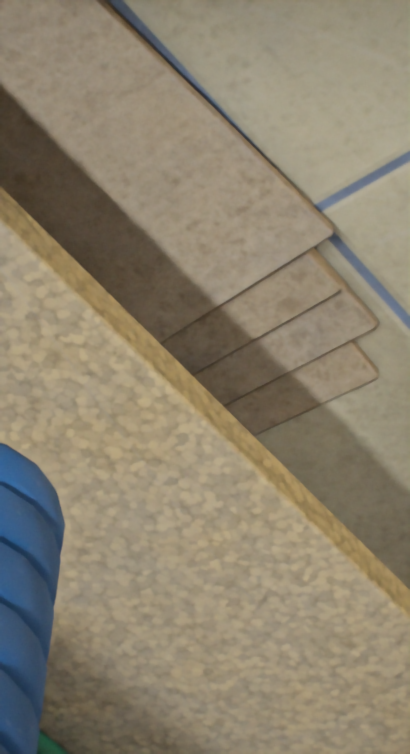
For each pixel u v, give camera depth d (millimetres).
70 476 530
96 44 633
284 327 731
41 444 523
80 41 632
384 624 565
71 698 597
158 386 506
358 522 821
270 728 602
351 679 583
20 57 638
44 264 481
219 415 523
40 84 645
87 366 502
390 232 716
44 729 609
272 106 681
